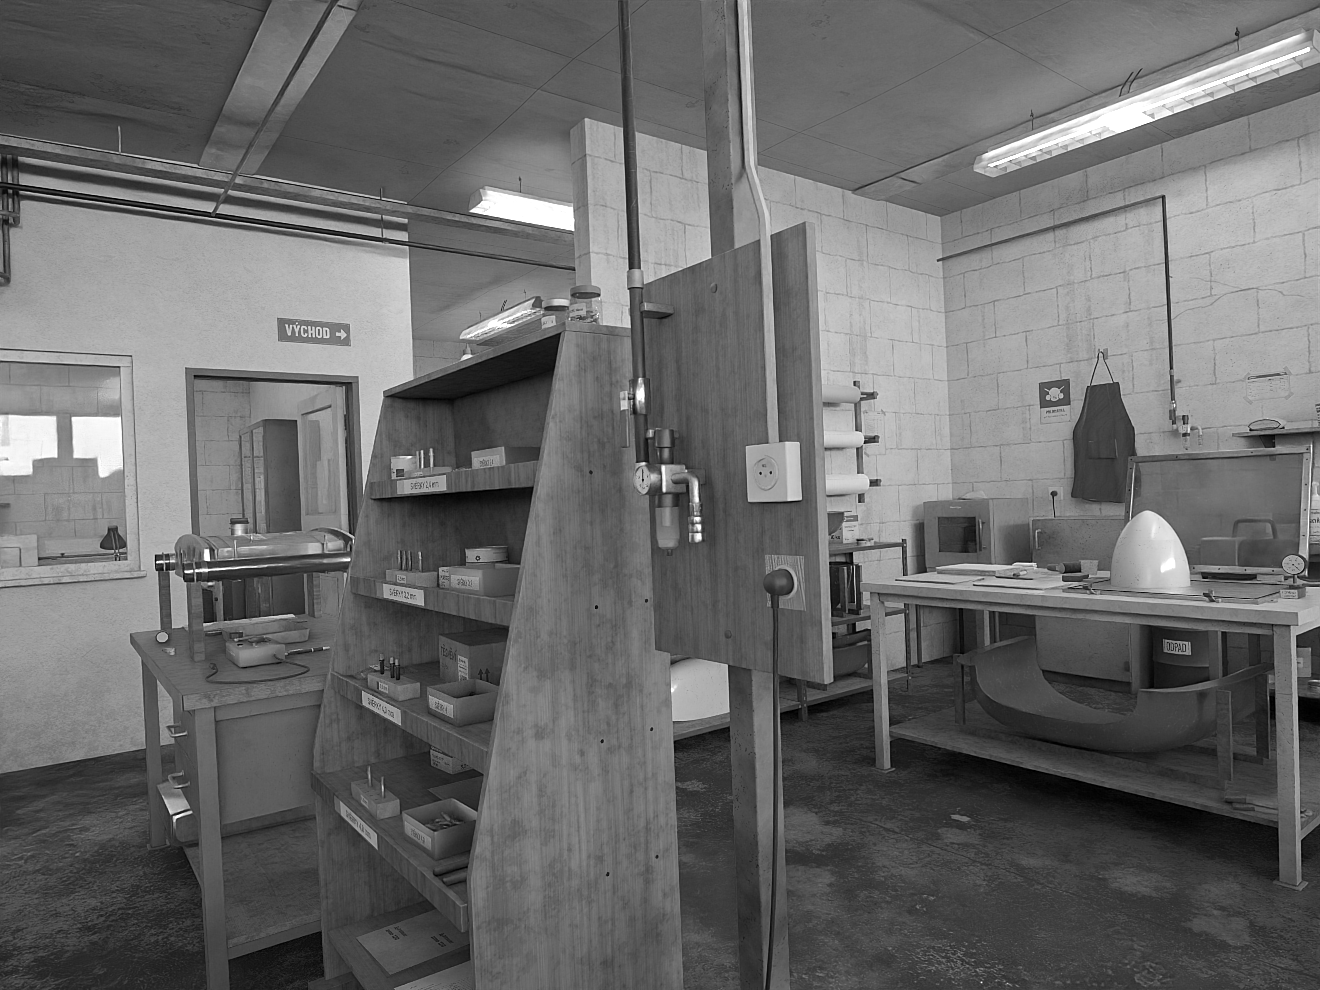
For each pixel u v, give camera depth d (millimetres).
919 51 3739
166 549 4503
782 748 4007
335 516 5307
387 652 2210
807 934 2297
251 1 3174
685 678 4197
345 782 2028
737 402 1295
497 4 3265
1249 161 4522
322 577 5544
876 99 4183
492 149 4589
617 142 4392
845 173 5189
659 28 3466
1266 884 2442
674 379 1418
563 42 3563
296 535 2836
